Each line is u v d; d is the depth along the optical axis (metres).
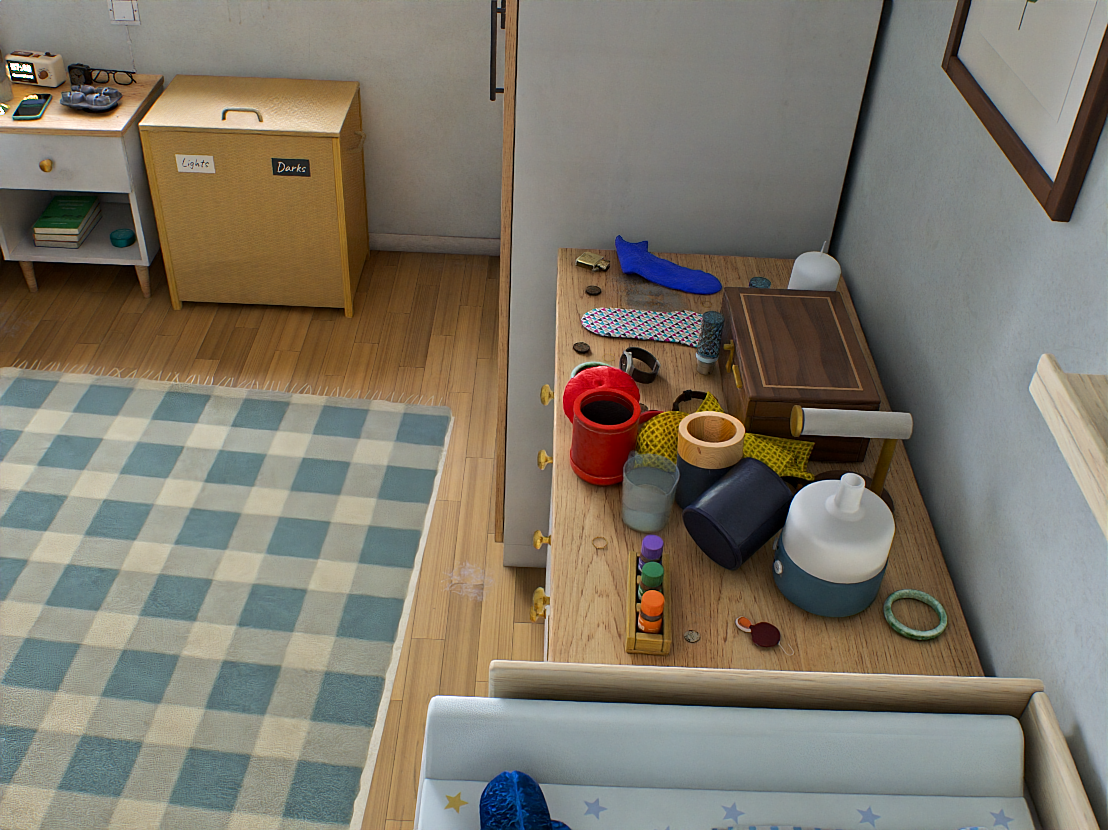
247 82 3.065
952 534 1.366
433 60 3.119
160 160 2.893
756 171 1.856
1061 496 1.085
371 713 2.135
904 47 1.628
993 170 1.286
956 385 1.376
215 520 2.523
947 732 1.015
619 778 1.001
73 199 3.241
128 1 3.011
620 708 1.020
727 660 1.198
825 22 1.695
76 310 3.165
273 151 2.875
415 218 3.438
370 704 2.151
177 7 3.029
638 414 1.365
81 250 3.143
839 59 1.731
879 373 1.691
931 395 1.463
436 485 2.658
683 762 1.004
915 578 1.307
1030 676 1.131
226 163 2.897
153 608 2.311
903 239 1.604
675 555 1.319
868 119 1.801
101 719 2.089
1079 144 1.037
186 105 2.929
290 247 3.055
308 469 2.674
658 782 1.002
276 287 3.138
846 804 0.995
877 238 1.729
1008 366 1.224
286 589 2.372
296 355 3.043
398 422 2.829
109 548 2.437
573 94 1.776
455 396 2.933
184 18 3.048
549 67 1.748
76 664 2.186
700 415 1.363
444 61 3.121
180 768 2.016
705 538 1.285
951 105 1.429
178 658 2.212
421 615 2.341
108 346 3.035
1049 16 1.124
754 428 1.423
